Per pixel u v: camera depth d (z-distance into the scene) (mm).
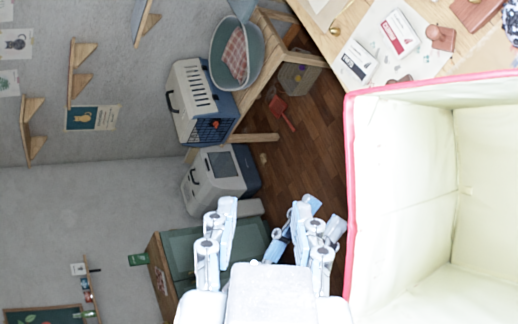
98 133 2081
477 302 329
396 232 372
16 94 1465
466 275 415
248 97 1661
